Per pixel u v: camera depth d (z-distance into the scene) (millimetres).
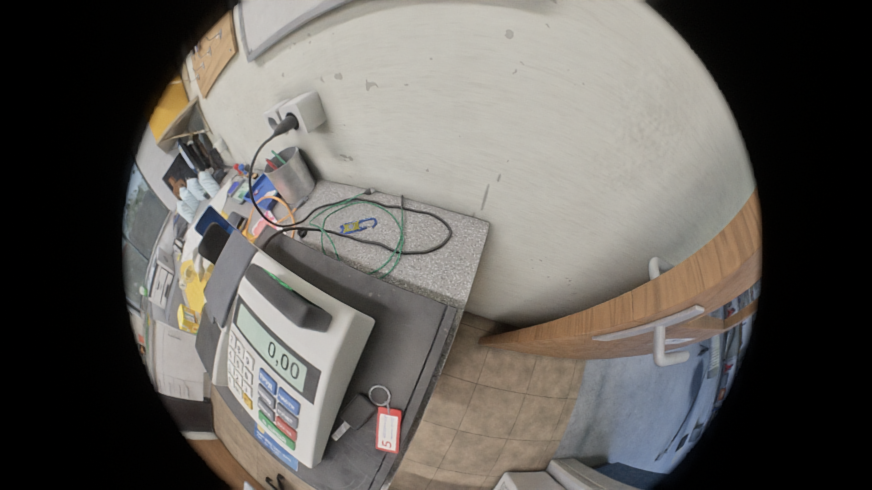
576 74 110
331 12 83
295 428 90
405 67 166
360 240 342
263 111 253
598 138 157
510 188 286
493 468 641
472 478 604
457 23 104
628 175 169
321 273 216
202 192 450
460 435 786
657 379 730
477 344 1068
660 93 60
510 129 203
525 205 303
